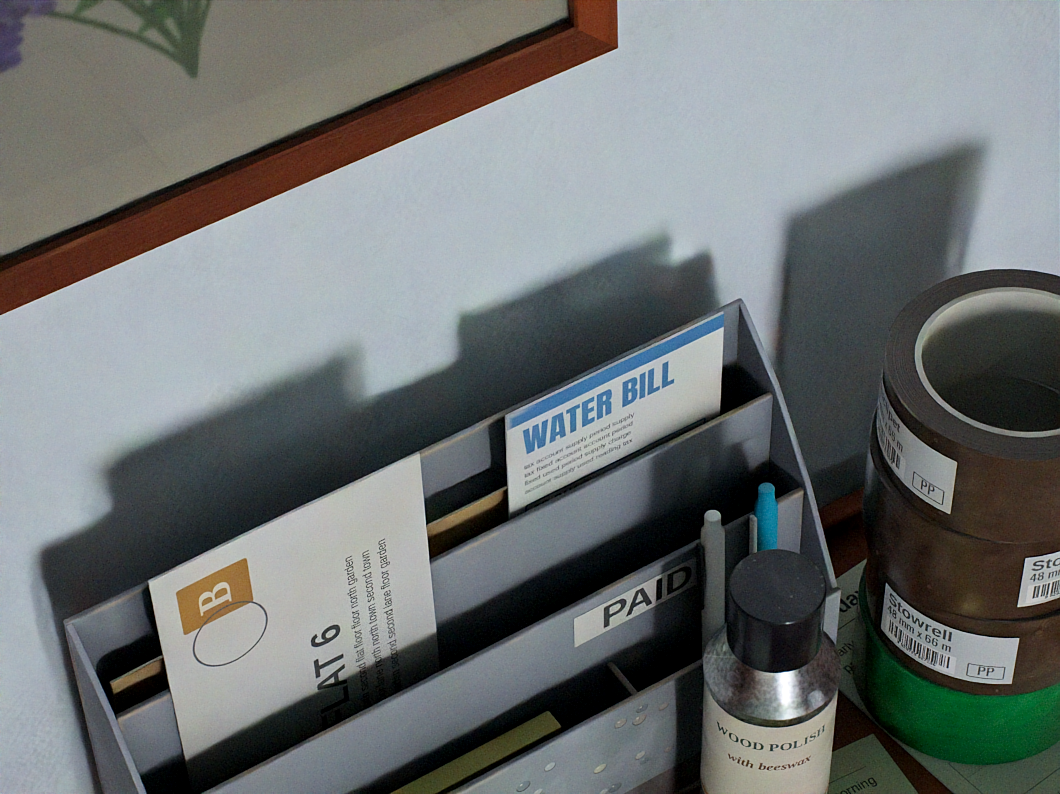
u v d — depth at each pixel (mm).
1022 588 1079
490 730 1091
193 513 1051
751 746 1049
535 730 1085
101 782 1058
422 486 1052
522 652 1069
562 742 1078
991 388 1127
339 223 993
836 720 1184
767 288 1159
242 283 985
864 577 1174
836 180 1137
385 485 994
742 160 1095
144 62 881
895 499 1078
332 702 1057
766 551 1028
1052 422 1126
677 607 1111
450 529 1056
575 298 1093
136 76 883
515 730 1085
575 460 1061
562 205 1053
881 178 1153
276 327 1010
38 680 1064
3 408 961
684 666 1143
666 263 1111
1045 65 1165
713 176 1092
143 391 993
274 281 994
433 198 1011
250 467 1052
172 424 1013
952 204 1193
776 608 1009
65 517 1013
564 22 974
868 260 1185
